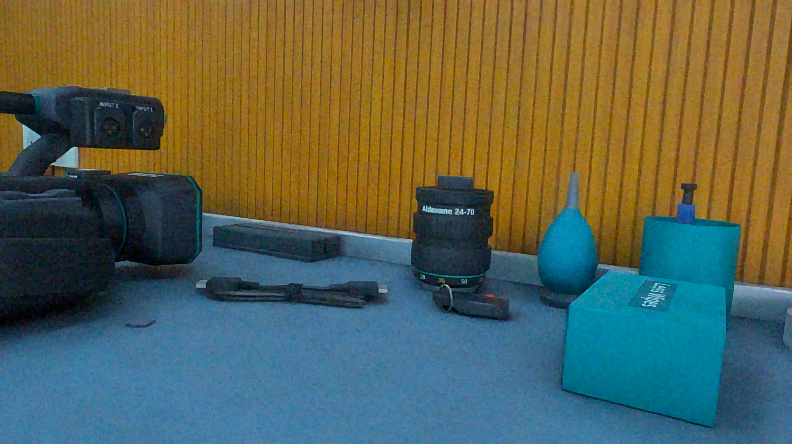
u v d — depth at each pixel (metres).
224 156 0.822
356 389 0.296
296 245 0.637
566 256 0.470
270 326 0.395
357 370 0.322
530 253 0.607
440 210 0.502
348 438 0.245
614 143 0.556
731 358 0.373
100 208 0.453
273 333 0.380
